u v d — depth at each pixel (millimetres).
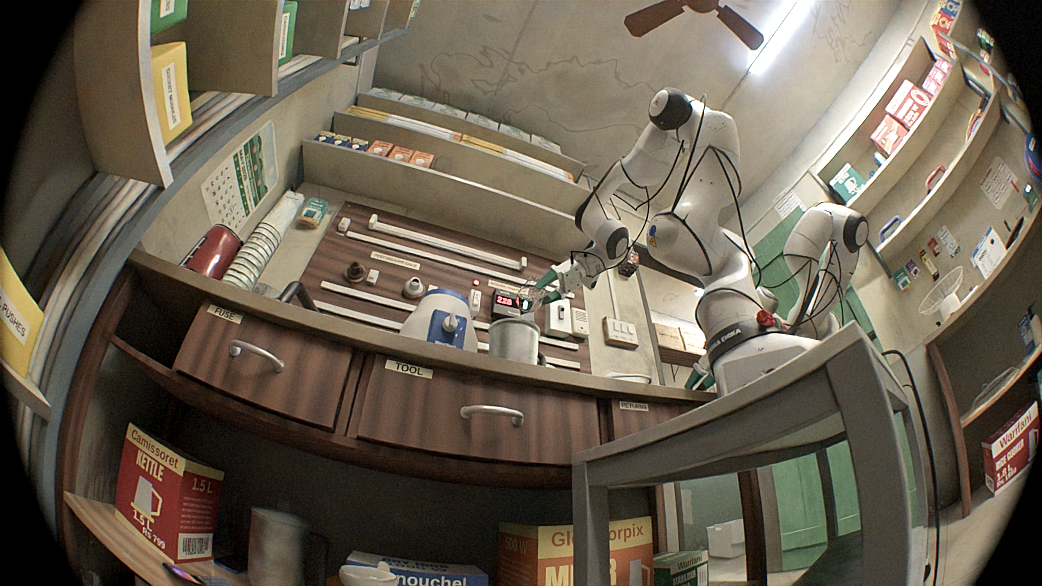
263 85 424
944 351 606
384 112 1493
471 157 1460
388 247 1153
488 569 684
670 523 948
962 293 525
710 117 515
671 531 928
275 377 395
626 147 1981
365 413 433
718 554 1748
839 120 1345
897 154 830
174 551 188
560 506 873
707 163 512
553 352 1187
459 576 446
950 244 603
